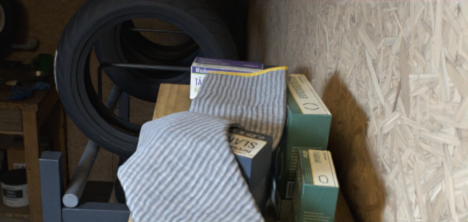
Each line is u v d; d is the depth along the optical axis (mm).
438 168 410
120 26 1747
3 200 3158
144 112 3508
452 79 395
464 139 373
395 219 491
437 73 420
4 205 3145
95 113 1403
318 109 556
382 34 551
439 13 423
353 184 623
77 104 1380
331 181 486
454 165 386
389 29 532
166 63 1969
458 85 386
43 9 3245
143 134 531
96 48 1763
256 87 616
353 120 636
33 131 2881
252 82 631
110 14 1290
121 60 1785
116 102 1743
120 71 1786
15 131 2885
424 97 442
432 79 429
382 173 530
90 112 1399
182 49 2116
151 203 449
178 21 1311
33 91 2945
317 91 834
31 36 3307
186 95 905
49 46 3332
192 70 801
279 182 589
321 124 549
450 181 390
